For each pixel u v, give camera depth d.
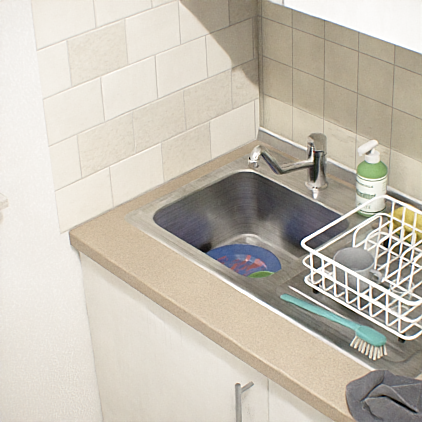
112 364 2.360
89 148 2.172
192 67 2.293
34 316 2.244
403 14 1.615
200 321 1.942
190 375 2.096
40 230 2.163
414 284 2.006
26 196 2.100
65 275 2.264
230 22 2.322
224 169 2.412
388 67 2.122
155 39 2.183
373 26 1.676
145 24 2.147
